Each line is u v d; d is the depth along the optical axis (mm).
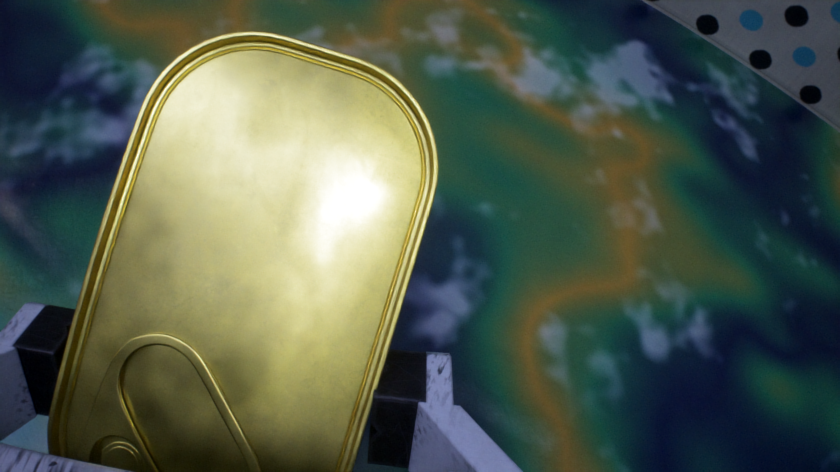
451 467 105
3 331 113
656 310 370
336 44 418
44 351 110
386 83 122
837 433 355
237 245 117
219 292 116
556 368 341
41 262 310
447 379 119
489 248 368
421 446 114
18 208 321
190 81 118
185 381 114
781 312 389
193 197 116
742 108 473
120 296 114
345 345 118
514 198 387
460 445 103
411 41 432
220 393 113
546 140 414
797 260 413
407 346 331
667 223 403
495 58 440
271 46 120
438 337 336
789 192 442
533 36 459
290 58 120
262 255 117
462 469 102
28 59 367
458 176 387
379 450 119
